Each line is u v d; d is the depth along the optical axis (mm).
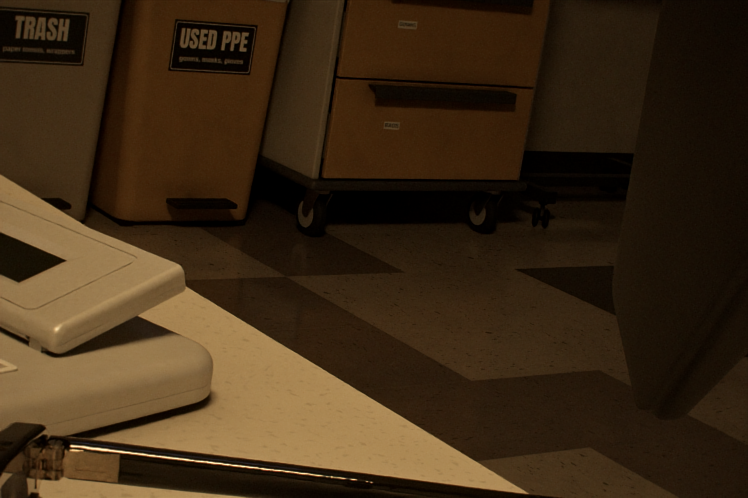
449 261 3610
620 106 4738
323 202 3600
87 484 306
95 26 3265
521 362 2957
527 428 2614
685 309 99
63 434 321
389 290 3297
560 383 2871
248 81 3509
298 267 3362
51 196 3335
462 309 3243
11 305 343
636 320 106
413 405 2637
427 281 3413
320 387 380
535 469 2441
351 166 3568
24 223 379
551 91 4566
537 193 4089
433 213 4065
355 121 3538
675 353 99
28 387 317
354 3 3445
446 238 3822
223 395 365
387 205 4073
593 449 2566
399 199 4165
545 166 4632
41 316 338
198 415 350
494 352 2992
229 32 3441
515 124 3807
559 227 4134
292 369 390
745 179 94
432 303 3252
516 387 2811
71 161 3335
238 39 3459
